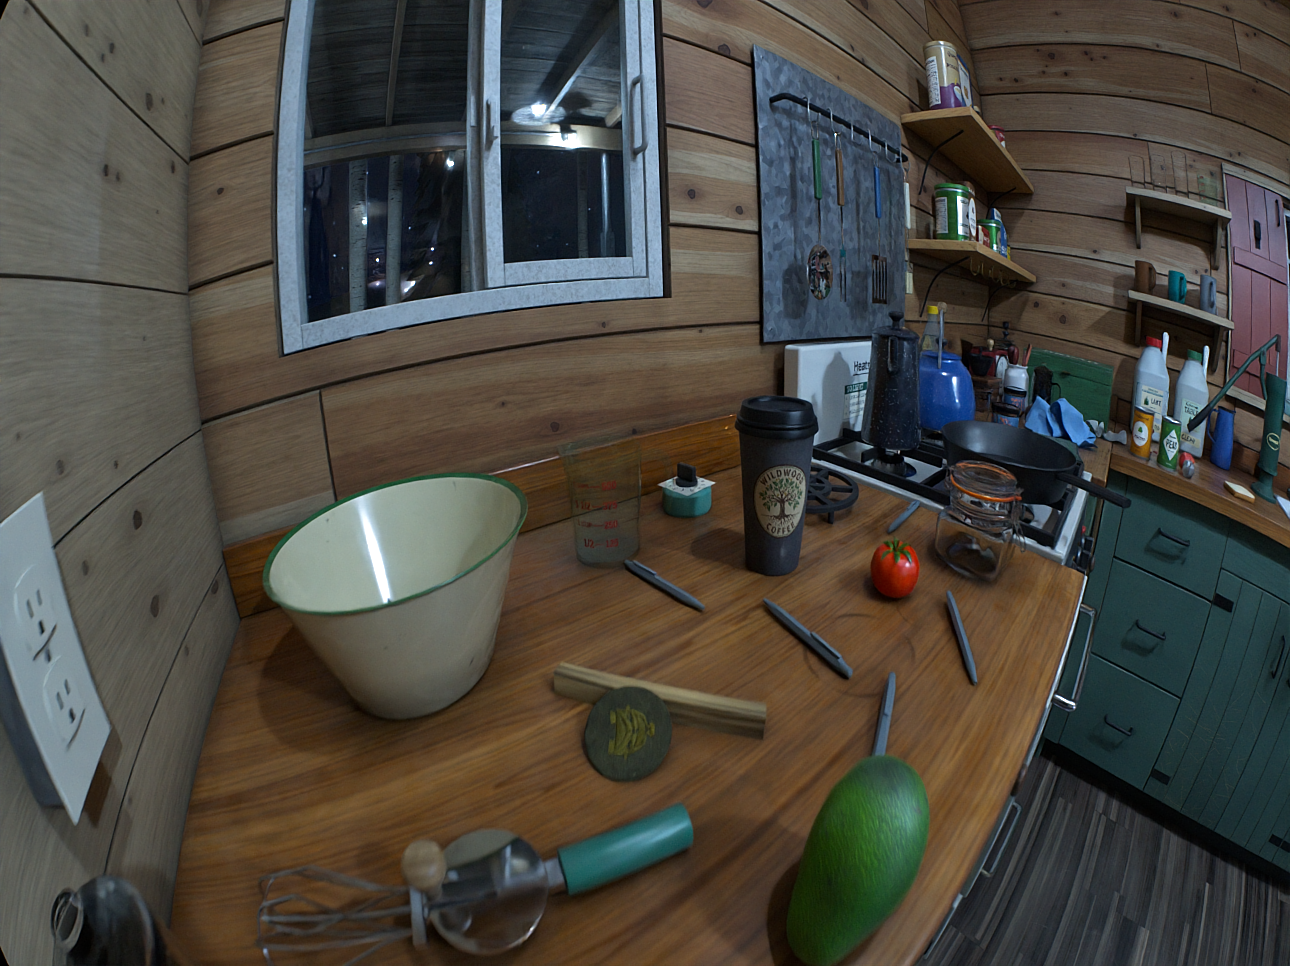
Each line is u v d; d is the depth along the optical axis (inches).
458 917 7.46
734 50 28.53
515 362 25.09
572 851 9.06
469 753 12.76
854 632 17.01
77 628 4.74
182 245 12.86
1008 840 29.43
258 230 15.80
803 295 36.01
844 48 34.71
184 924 5.07
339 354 19.66
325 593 15.51
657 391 30.64
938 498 26.31
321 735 12.48
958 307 55.89
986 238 47.34
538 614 19.37
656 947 8.00
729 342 33.25
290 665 15.31
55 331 4.13
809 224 35.04
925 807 7.16
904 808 7.02
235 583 17.30
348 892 8.11
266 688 13.87
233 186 14.40
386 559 18.50
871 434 32.51
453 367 23.21
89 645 5.18
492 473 24.74
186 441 13.81
